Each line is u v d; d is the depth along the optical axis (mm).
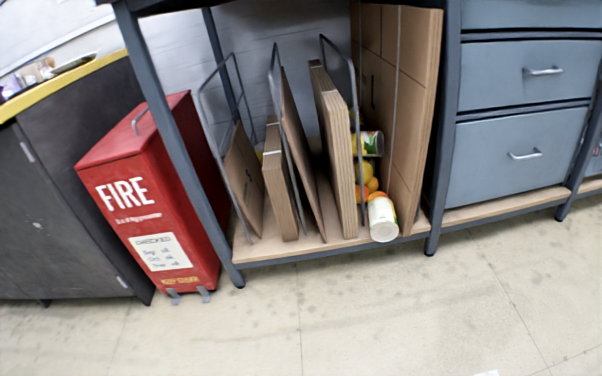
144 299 871
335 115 593
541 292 655
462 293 730
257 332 768
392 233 752
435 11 443
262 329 773
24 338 816
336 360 664
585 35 492
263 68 1212
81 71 714
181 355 735
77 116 693
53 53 1071
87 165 596
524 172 726
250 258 820
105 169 610
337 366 651
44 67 955
